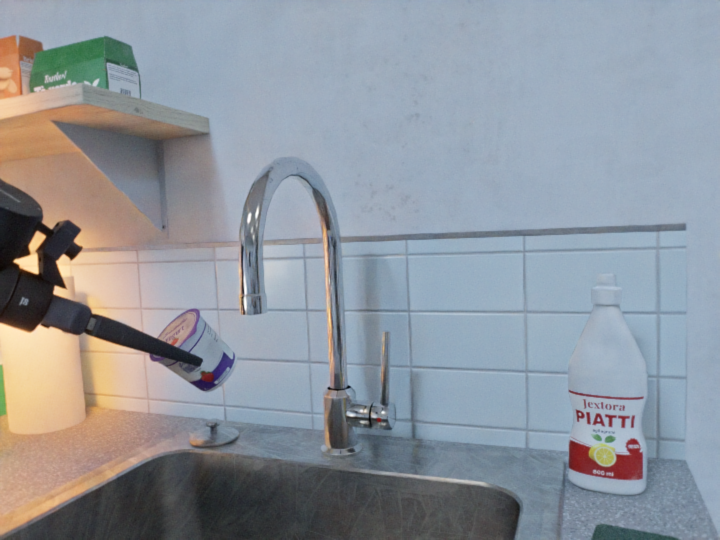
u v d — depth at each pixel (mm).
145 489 713
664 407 657
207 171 861
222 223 859
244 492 721
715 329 635
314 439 769
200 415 897
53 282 495
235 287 854
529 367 709
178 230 889
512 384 718
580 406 585
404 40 737
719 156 620
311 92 790
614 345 566
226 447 752
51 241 487
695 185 631
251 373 856
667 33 628
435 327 748
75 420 872
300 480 692
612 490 571
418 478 639
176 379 908
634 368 557
